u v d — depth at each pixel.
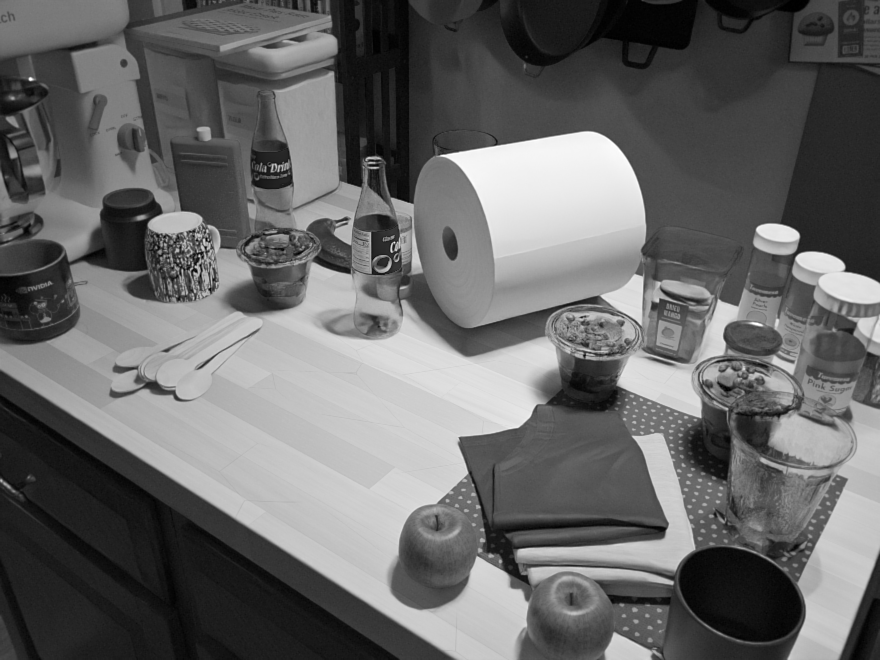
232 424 0.839
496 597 0.660
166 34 1.152
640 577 0.649
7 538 1.218
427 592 0.663
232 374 0.913
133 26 1.190
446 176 0.938
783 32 1.911
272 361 0.936
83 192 1.205
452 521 0.655
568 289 0.962
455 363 0.939
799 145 1.994
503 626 0.637
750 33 1.954
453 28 2.253
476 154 0.935
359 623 0.674
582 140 0.980
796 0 1.769
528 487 0.736
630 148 2.258
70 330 0.984
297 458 0.797
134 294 1.059
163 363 0.907
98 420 0.841
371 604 0.653
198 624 0.964
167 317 1.013
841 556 0.703
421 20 2.486
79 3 1.062
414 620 0.640
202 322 1.004
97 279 1.090
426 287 1.088
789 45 1.895
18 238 1.100
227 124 1.252
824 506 0.753
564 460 0.763
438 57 2.505
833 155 1.947
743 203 2.136
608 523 0.691
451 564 0.638
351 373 0.919
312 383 0.902
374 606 0.651
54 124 1.082
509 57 2.362
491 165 0.914
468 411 0.864
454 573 0.643
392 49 2.491
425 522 0.655
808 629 0.639
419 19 2.489
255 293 1.067
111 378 0.903
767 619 0.592
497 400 0.882
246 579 0.808
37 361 0.928
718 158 2.125
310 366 0.929
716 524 0.730
